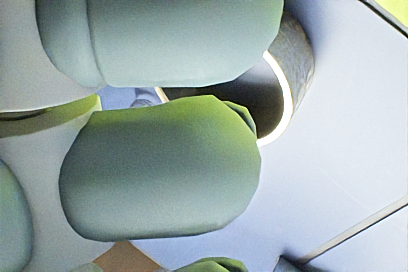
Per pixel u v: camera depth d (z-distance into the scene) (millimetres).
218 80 83
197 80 82
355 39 202
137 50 77
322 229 276
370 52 202
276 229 293
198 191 94
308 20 205
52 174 96
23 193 95
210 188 94
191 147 94
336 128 232
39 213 97
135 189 94
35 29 78
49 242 99
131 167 94
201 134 95
